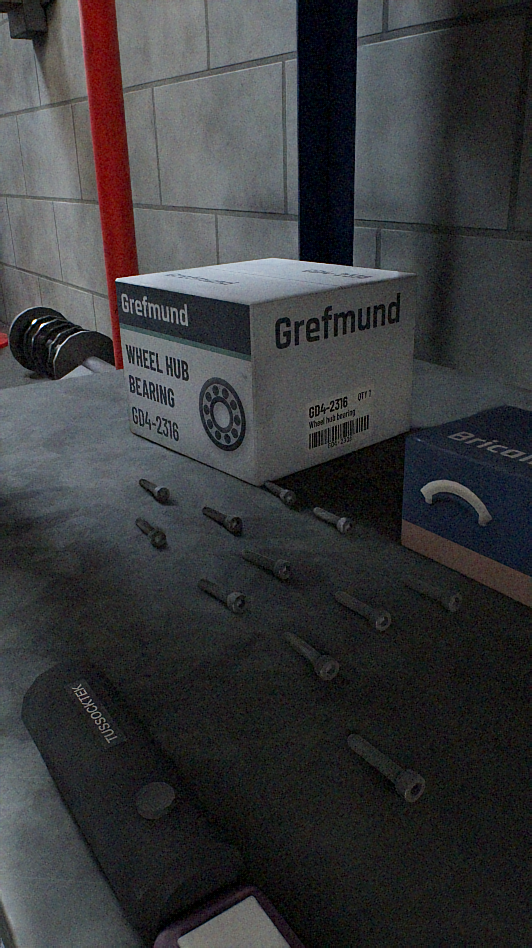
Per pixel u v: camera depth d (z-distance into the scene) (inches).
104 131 40.70
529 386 31.97
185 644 14.51
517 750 11.73
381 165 36.19
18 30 66.19
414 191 34.82
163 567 17.29
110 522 19.53
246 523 19.28
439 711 12.59
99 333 65.17
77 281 73.94
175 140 51.88
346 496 20.66
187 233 53.48
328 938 8.98
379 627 14.66
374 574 16.77
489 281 32.45
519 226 30.56
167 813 8.96
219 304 20.32
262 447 20.99
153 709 12.81
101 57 39.37
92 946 8.96
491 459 15.42
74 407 28.83
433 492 16.64
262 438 20.90
